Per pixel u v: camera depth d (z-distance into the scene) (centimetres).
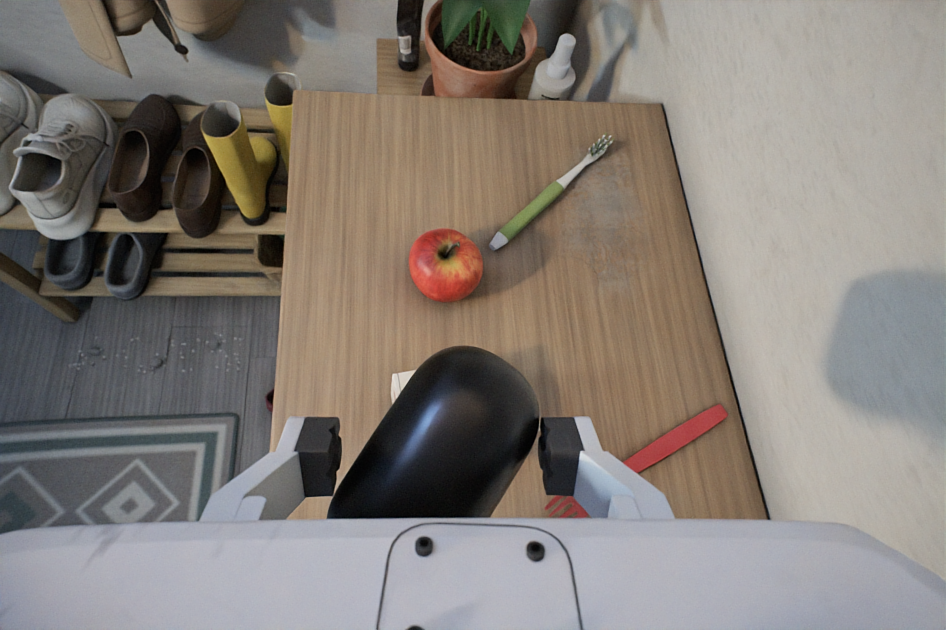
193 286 121.8
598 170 61.3
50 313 131.4
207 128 82.6
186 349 131.5
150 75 104.9
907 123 37.0
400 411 16.4
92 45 78.4
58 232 93.3
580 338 53.3
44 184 94.1
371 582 11.2
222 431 124.8
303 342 50.1
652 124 64.7
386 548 11.9
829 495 42.7
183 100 110.6
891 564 12.0
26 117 99.8
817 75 43.7
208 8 75.0
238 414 127.1
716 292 56.1
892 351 37.5
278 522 12.6
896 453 37.6
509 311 53.5
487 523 12.6
